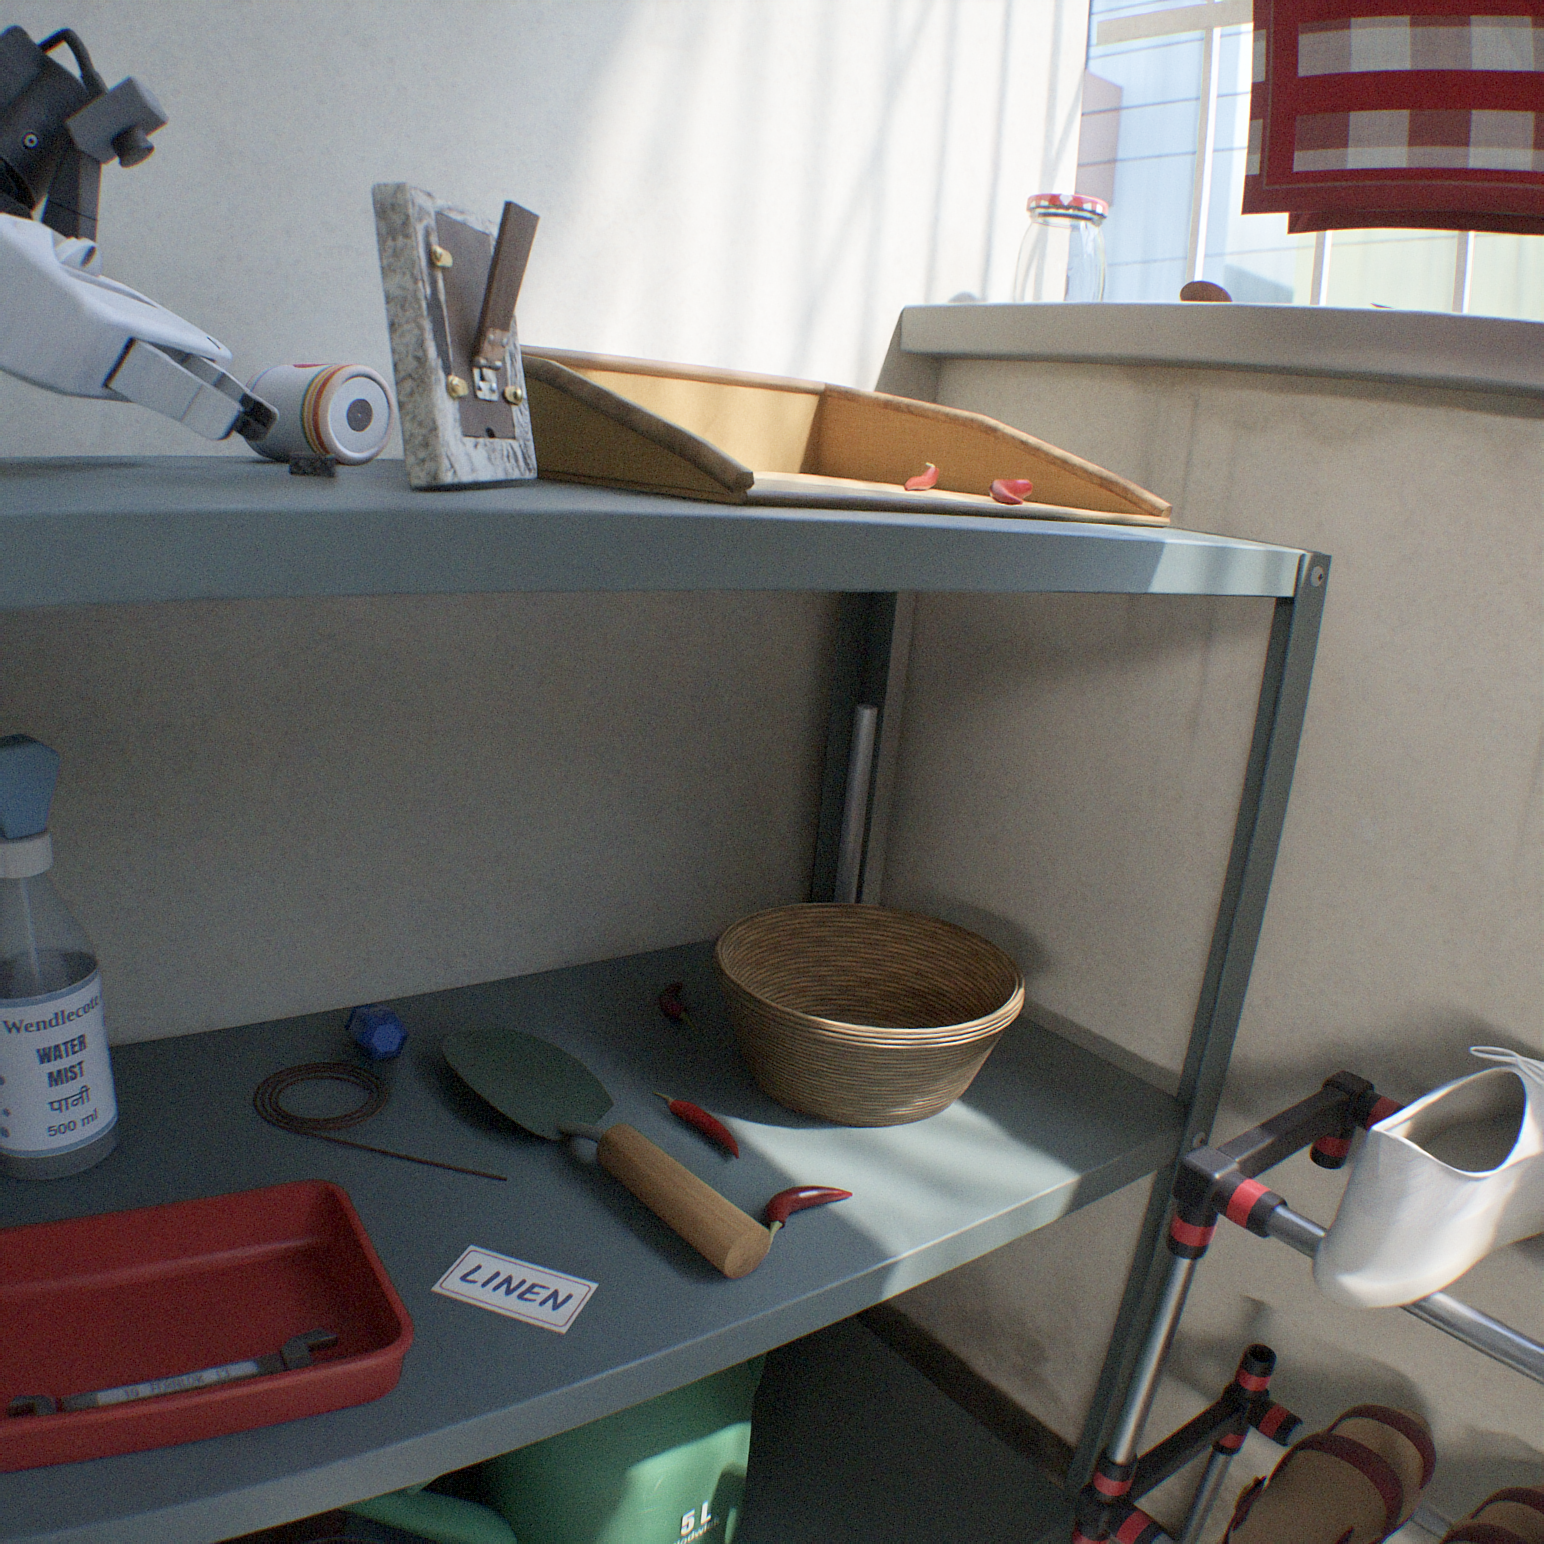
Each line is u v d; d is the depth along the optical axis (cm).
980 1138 73.2
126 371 43.4
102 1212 56.9
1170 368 83.0
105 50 58.8
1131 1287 83.6
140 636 70.3
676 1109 72.1
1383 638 72.3
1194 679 84.4
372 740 81.2
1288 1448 80.4
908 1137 72.8
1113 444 87.9
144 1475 41.1
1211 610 82.6
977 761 102.4
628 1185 63.2
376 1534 79.6
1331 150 49.2
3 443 62.4
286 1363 48.0
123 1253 52.1
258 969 80.4
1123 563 56.7
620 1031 83.1
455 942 89.0
